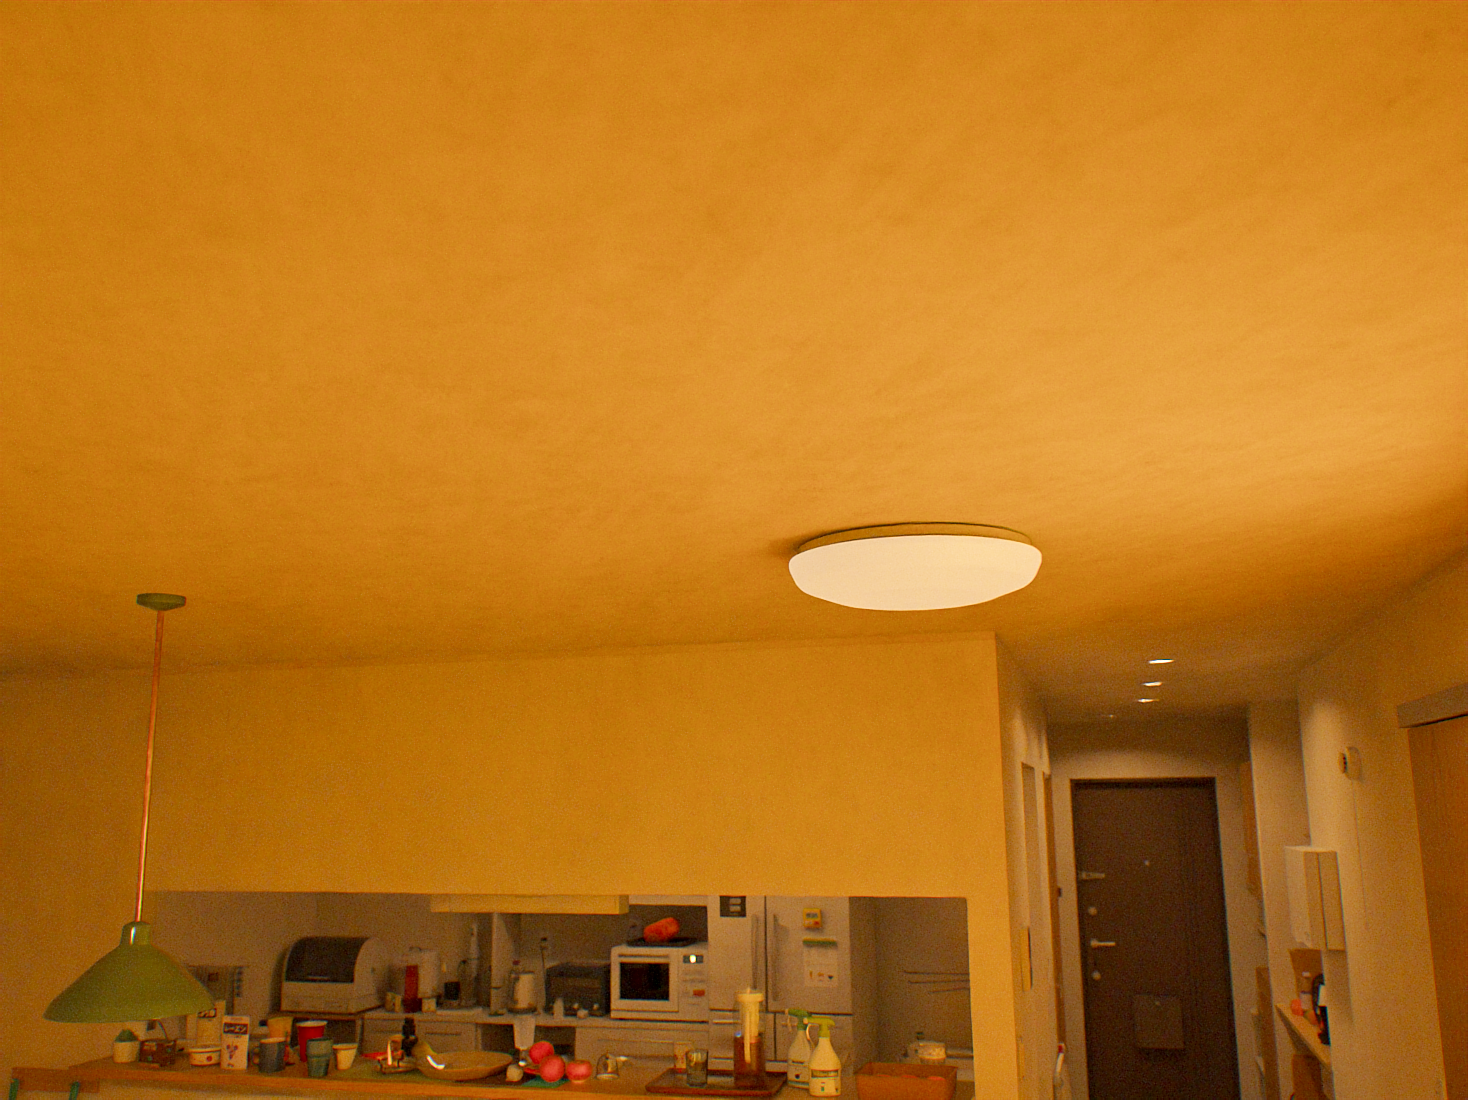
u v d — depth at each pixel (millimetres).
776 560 2792
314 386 1611
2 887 4781
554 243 1210
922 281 1307
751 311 1382
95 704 4818
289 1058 4380
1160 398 1696
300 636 3934
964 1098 3681
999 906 3839
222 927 6456
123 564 2758
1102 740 8586
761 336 1456
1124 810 8545
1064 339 1476
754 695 4154
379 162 1055
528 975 6515
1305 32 890
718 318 1401
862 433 1841
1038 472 2070
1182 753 8439
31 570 2815
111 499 2183
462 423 1773
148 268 1256
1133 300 1363
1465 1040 2831
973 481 2124
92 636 3884
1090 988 8404
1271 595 3344
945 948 6297
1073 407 1731
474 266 1259
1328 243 1228
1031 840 5747
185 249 1214
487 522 2390
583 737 4283
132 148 1028
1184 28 884
